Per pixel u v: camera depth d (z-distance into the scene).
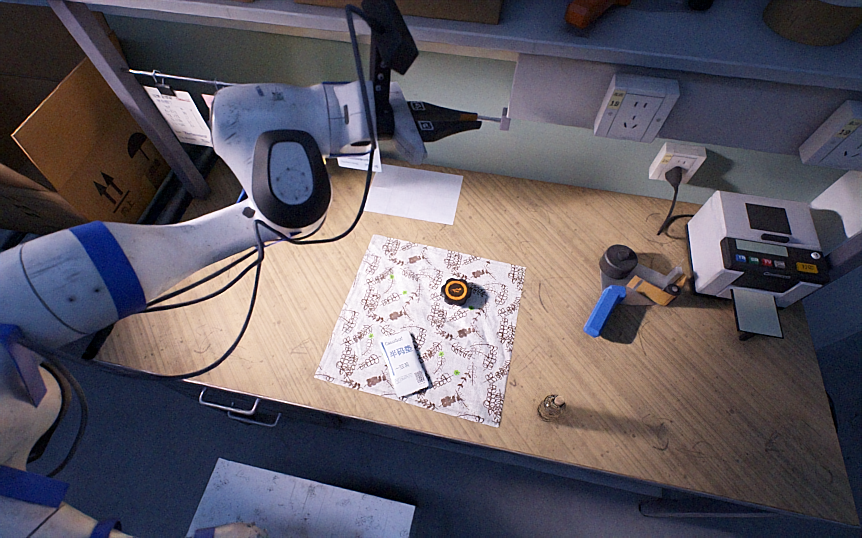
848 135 0.566
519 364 0.878
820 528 1.410
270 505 0.816
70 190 0.890
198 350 0.900
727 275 0.862
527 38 0.567
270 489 0.830
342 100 0.489
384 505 0.815
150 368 0.881
